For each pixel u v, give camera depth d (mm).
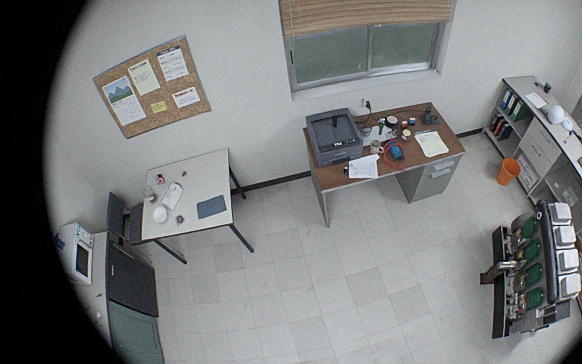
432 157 2253
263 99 2111
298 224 2690
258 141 2435
